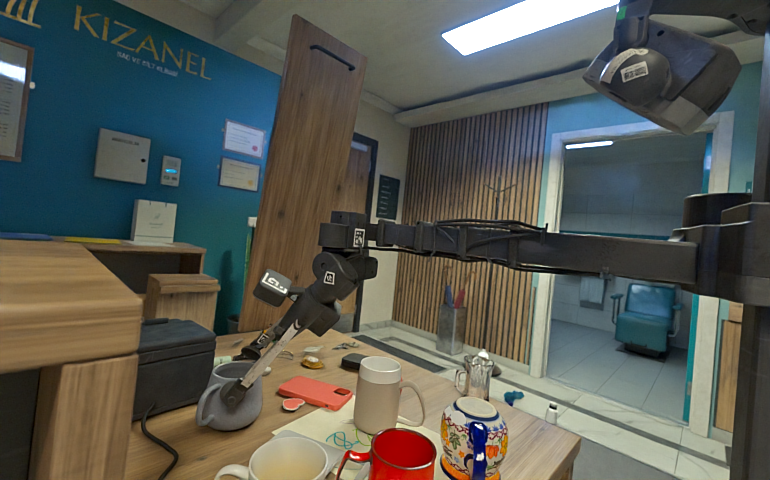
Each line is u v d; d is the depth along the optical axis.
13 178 1.883
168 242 2.323
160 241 2.288
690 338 2.436
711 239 0.363
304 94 1.085
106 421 0.172
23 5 1.869
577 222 5.593
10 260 0.252
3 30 1.825
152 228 2.250
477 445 0.475
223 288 2.731
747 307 0.346
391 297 4.182
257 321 1.129
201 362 0.650
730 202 0.393
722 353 2.208
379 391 0.601
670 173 4.827
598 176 5.443
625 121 2.688
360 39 2.650
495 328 3.271
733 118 2.259
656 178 4.931
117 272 2.221
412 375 0.893
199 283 1.936
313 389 0.734
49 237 1.779
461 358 3.277
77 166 2.068
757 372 0.325
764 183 0.336
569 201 5.703
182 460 0.498
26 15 1.882
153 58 2.308
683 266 0.381
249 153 2.813
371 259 0.569
